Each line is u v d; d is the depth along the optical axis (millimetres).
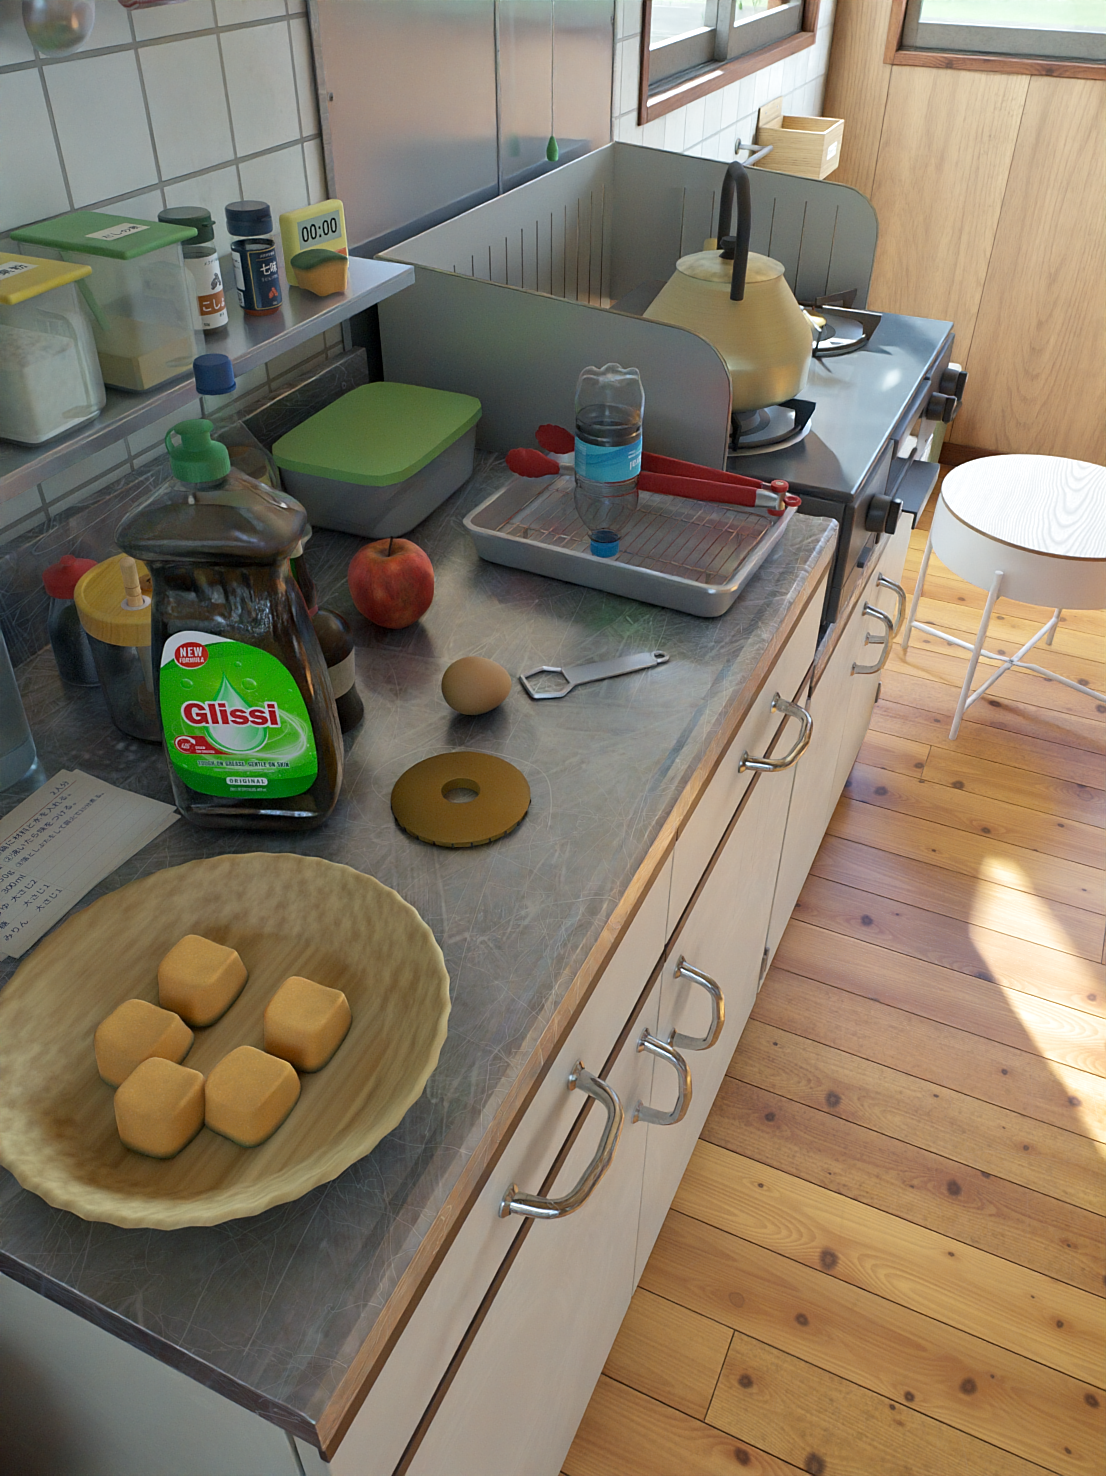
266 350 949
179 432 624
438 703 890
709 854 976
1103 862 1904
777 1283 1345
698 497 1069
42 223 835
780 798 1277
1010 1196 1433
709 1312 1318
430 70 1249
